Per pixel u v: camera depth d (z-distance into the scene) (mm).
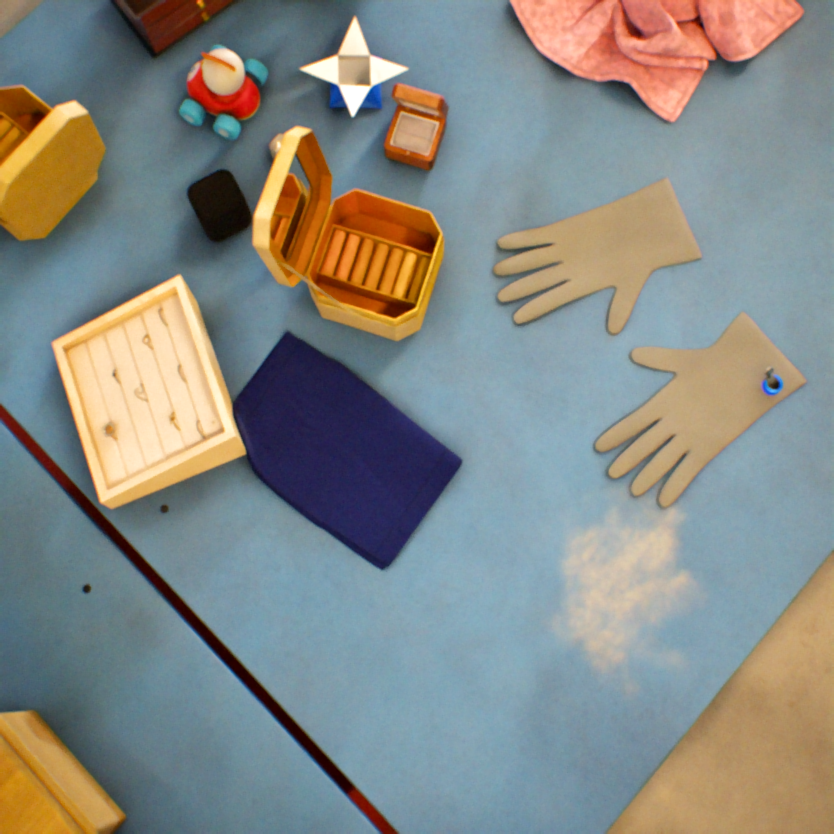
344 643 1059
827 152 1187
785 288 1147
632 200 1171
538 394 1121
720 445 1101
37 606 1071
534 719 1039
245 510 1093
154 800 1024
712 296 1146
